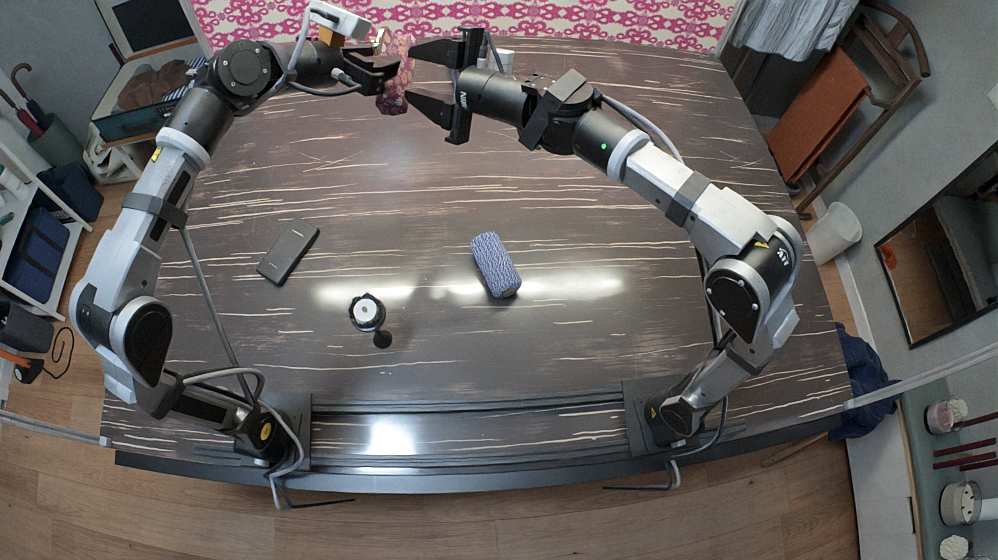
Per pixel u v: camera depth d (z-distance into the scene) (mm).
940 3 928
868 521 1128
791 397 731
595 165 425
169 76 1278
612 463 679
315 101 991
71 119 1561
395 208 863
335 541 1226
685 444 667
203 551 1145
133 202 287
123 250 275
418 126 961
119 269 269
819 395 733
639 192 405
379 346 739
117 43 1219
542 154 941
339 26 400
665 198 381
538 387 727
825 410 720
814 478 1360
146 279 294
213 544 1162
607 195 904
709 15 1051
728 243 339
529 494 1339
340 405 678
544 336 766
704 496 1342
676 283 824
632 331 778
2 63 1100
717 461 1397
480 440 685
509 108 458
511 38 1129
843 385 743
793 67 1767
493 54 462
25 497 1071
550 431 696
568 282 813
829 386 742
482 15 1068
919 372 1268
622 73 1090
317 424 676
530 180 908
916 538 882
